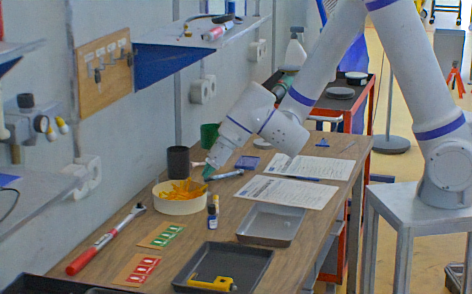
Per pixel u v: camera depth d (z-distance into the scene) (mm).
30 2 1938
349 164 2922
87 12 2218
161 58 2513
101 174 2294
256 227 2401
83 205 2312
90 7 2232
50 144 2098
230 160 2959
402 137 5984
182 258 2209
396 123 6487
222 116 3472
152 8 2640
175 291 2022
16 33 1894
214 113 3364
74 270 2092
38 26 1984
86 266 2159
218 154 2514
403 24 2296
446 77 7814
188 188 2632
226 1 3318
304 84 2577
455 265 3919
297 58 4032
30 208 1512
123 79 2436
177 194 2593
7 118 1815
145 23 2599
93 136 2329
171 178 2766
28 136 1837
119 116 2483
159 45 2502
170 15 2794
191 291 2006
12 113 1852
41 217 2091
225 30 2589
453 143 2348
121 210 2516
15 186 1616
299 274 2126
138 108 2614
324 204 2569
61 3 2079
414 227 2493
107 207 2466
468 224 2538
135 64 2540
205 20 2846
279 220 2450
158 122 2789
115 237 2331
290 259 2208
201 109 3203
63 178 1660
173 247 2273
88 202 2340
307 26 4903
